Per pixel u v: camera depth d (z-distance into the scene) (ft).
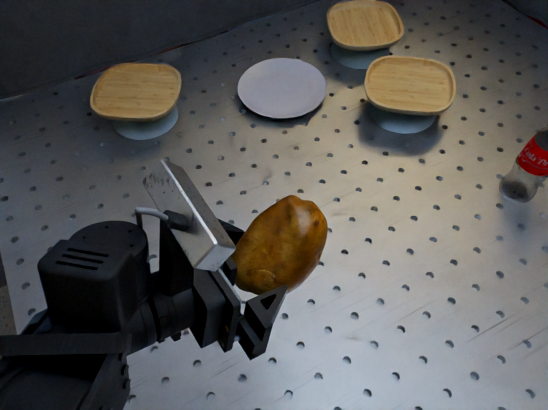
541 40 3.739
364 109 3.337
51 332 1.076
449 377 2.229
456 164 3.009
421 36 3.824
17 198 2.922
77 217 2.826
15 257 2.671
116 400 1.094
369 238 2.695
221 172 3.015
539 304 2.438
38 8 3.135
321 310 2.434
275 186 2.935
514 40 3.752
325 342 2.335
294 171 3.006
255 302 1.362
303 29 3.928
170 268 1.183
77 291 1.024
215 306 1.258
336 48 3.683
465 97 3.417
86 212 2.846
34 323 1.110
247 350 1.394
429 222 2.748
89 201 2.896
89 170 3.047
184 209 1.062
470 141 3.124
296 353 2.305
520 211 2.782
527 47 3.694
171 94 3.169
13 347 1.028
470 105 3.329
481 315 2.407
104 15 3.382
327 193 2.893
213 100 3.431
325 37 3.855
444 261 2.593
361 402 2.169
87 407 0.964
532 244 2.648
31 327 1.125
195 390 2.215
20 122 3.323
